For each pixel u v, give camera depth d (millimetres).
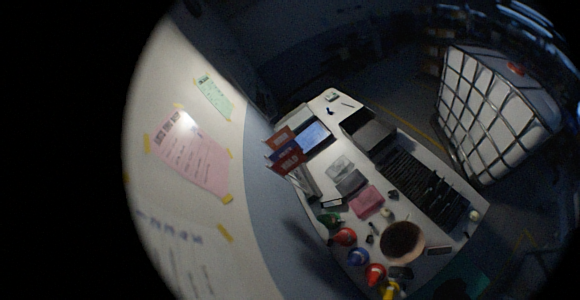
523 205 687
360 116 855
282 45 2282
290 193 659
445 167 573
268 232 304
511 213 745
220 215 181
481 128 772
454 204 446
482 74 596
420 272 349
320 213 600
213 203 180
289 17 1876
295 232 432
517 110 380
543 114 219
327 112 988
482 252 694
